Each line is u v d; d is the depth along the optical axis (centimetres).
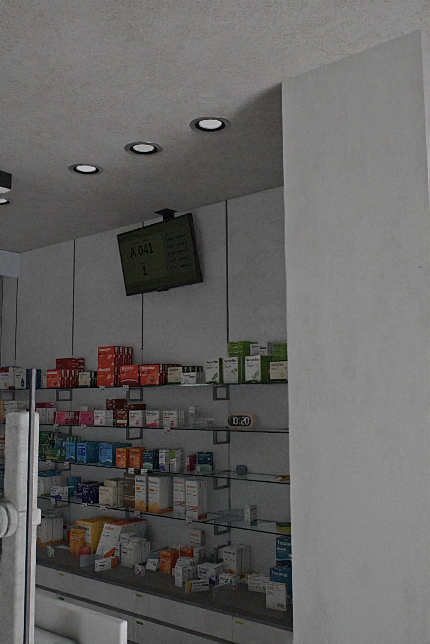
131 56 214.5
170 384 359.7
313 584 206.9
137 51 211.5
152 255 386.3
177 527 372.5
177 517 373.2
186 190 353.5
